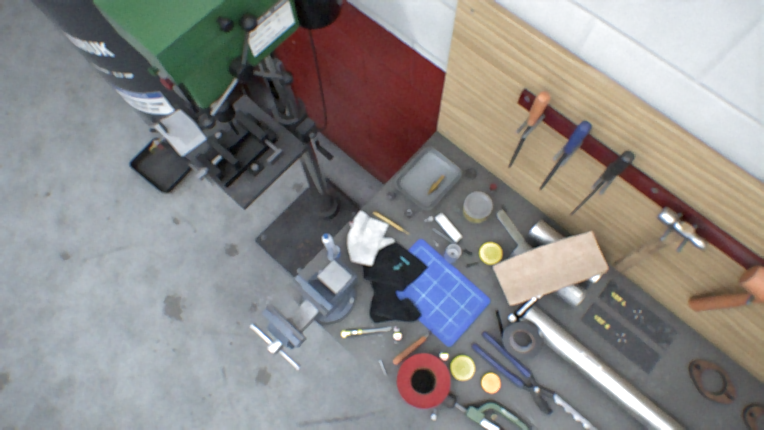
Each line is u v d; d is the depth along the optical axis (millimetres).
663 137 929
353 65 1703
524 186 1447
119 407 2169
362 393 2180
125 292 2335
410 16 1252
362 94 1835
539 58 1006
